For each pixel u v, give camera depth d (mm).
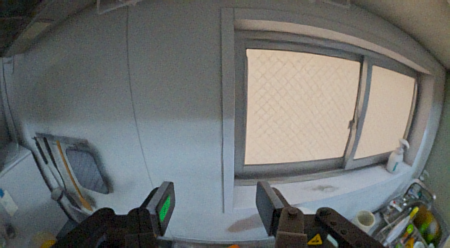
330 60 367
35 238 165
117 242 53
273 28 286
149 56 262
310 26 232
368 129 399
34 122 327
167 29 246
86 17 229
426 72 236
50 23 185
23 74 264
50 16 164
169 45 256
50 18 172
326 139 444
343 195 360
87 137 326
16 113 327
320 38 312
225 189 347
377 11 185
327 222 54
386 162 429
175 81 277
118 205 406
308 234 59
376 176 381
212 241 428
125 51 259
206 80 275
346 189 371
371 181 368
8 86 280
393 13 152
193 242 423
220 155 322
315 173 456
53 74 270
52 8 142
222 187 351
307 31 273
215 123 300
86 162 320
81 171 334
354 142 407
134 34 248
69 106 299
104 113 302
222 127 302
